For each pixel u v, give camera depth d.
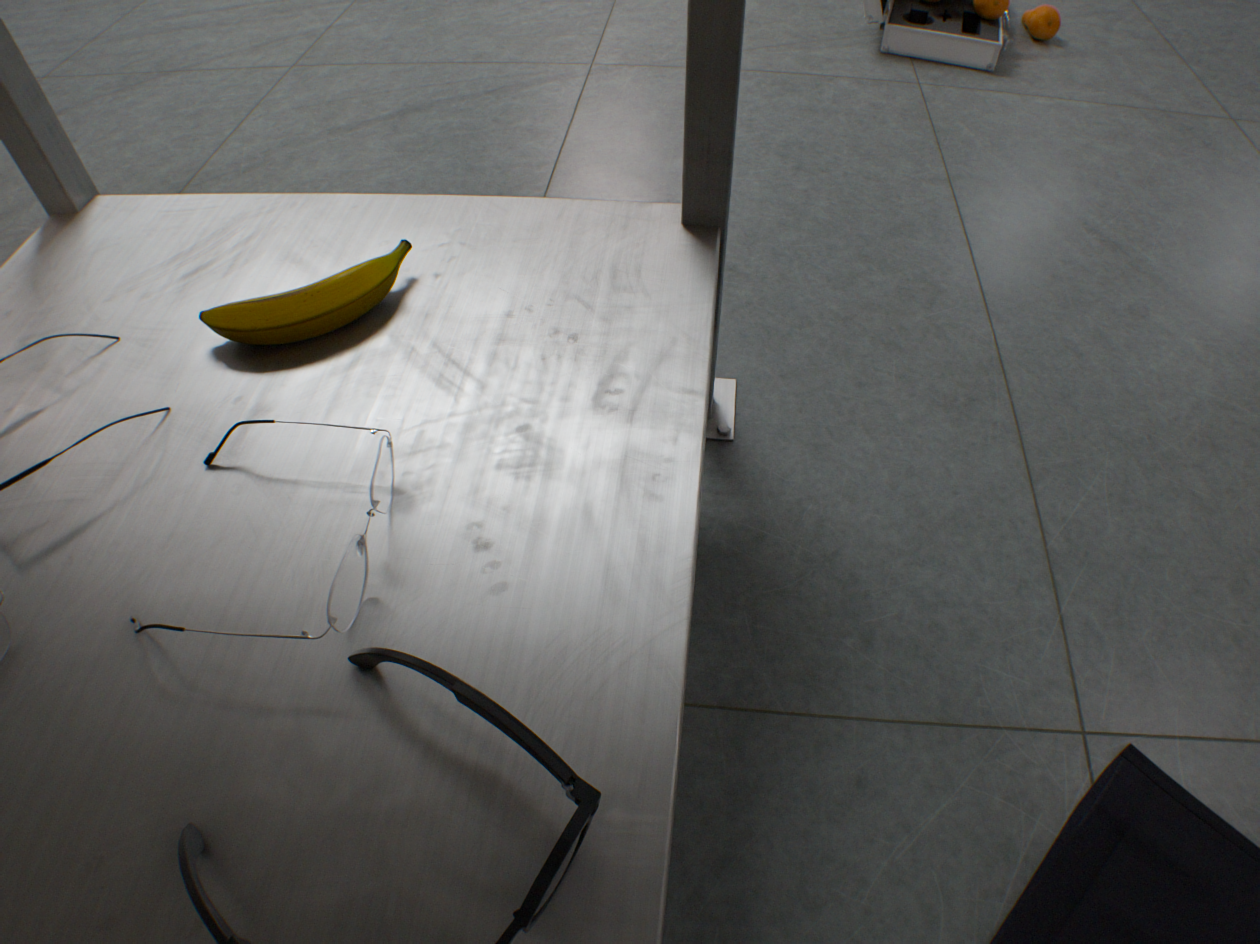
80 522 0.484
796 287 0.998
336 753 0.392
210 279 0.637
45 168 0.675
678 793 0.618
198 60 1.515
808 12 1.572
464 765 0.388
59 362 0.580
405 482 0.500
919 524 0.772
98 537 0.476
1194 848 0.565
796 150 1.209
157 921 0.339
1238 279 1.016
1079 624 0.699
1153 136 1.263
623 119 1.277
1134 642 0.685
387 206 0.694
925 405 0.870
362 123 1.298
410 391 0.549
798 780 0.622
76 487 0.502
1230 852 0.562
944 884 0.567
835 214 1.099
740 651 0.694
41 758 0.387
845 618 0.711
